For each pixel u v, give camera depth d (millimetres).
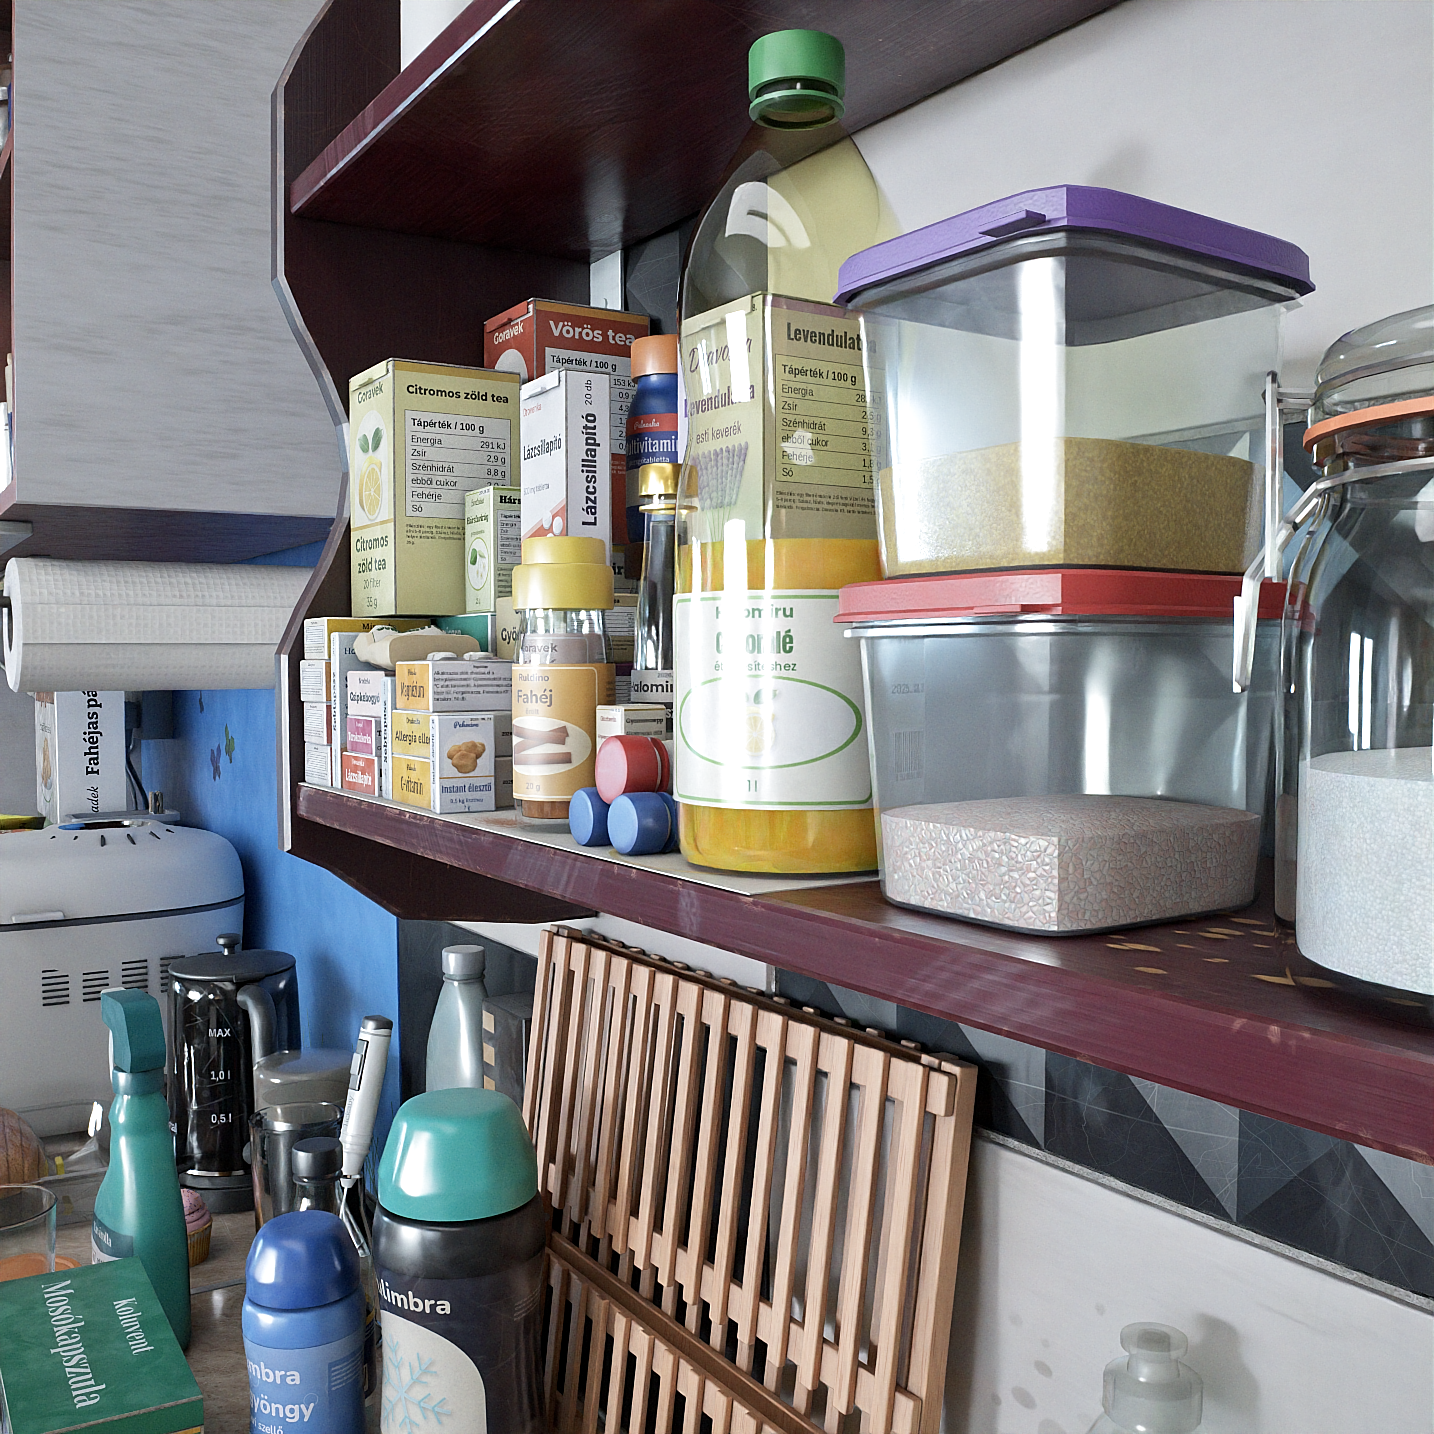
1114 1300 564
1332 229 470
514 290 879
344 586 826
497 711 671
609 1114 825
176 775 2016
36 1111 1460
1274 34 486
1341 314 469
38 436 1037
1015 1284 612
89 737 1809
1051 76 575
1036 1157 605
